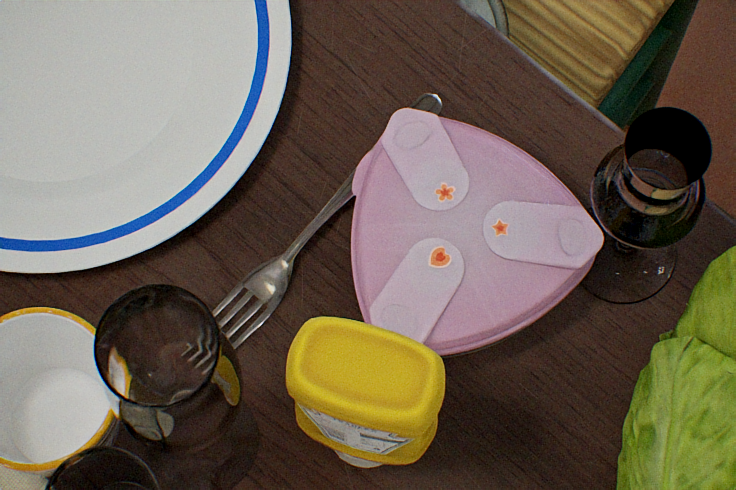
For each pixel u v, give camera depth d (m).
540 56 1.375
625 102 1.686
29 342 0.952
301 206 1.029
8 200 1.014
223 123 1.025
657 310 1.014
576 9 1.385
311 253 1.022
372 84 1.049
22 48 1.048
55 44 1.049
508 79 1.050
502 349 1.008
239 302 1.013
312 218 1.028
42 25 1.052
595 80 1.370
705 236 1.026
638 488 0.913
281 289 1.013
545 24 1.381
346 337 0.862
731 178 1.823
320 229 1.026
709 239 1.025
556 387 1.003
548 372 1.005
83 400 0.993
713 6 1.871
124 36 1.050
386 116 1.044
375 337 0.861
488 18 1.283
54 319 0.926
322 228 1.026
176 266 1.020
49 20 1.053
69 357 0.974
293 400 1.000
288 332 1.010
